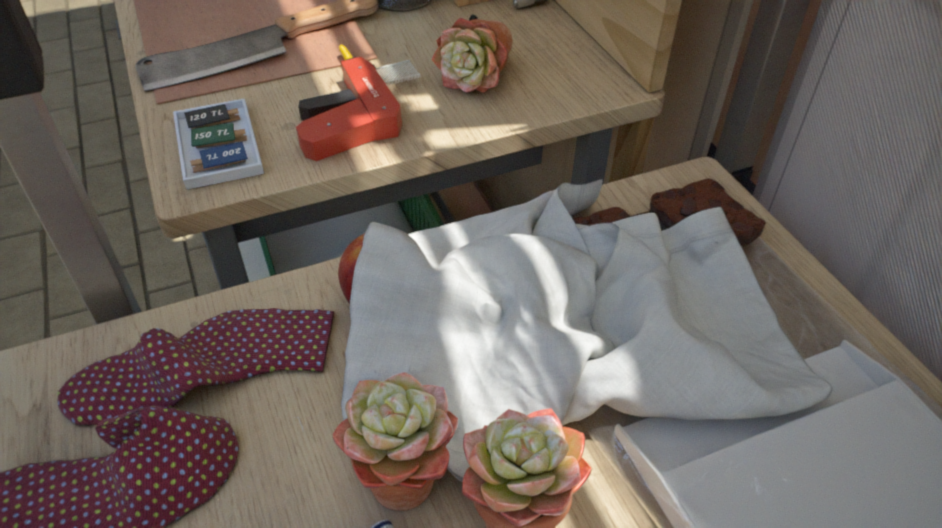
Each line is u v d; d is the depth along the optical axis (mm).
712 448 538
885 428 526
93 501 507
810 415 533
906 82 623
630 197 735
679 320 554
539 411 486
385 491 473
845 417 532
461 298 575
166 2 932
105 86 2204
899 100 634
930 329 668
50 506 503
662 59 777
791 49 750
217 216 685
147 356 557
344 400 546
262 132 754
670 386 517
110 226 1798
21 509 502
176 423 512
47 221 566
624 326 596
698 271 656
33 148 524
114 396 563
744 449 515
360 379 545
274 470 533
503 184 1591
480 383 563
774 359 581
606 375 519
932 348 672
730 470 504
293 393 578
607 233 633
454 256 609
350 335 572
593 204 727
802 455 512
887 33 626
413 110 781
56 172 542
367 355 555
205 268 1705
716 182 723
